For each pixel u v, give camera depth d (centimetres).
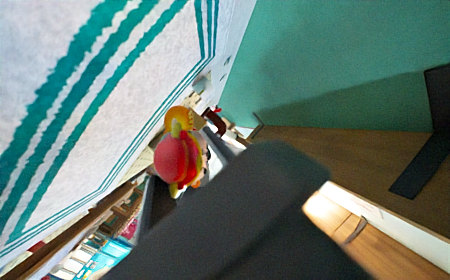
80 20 5.2
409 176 13.9
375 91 17.1
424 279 39.7
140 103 15.0
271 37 23.7
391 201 14.2
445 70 10.0
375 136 21.1
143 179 441.0
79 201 18.4
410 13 9.5
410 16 9.6
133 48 8.7
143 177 433.0
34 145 7.2
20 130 6.0
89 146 12.1
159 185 8.7
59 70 5.8
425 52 10.5
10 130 5.6
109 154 17.0
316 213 93.9
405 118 16.3
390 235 54.7
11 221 9.1
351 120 24.8
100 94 9.1
